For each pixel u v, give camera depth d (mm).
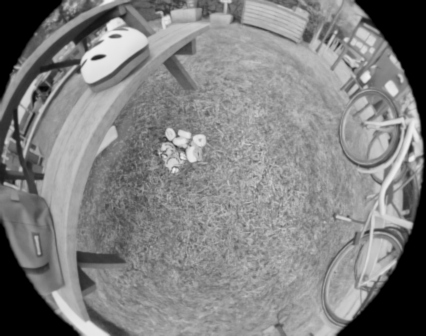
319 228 479
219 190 570
